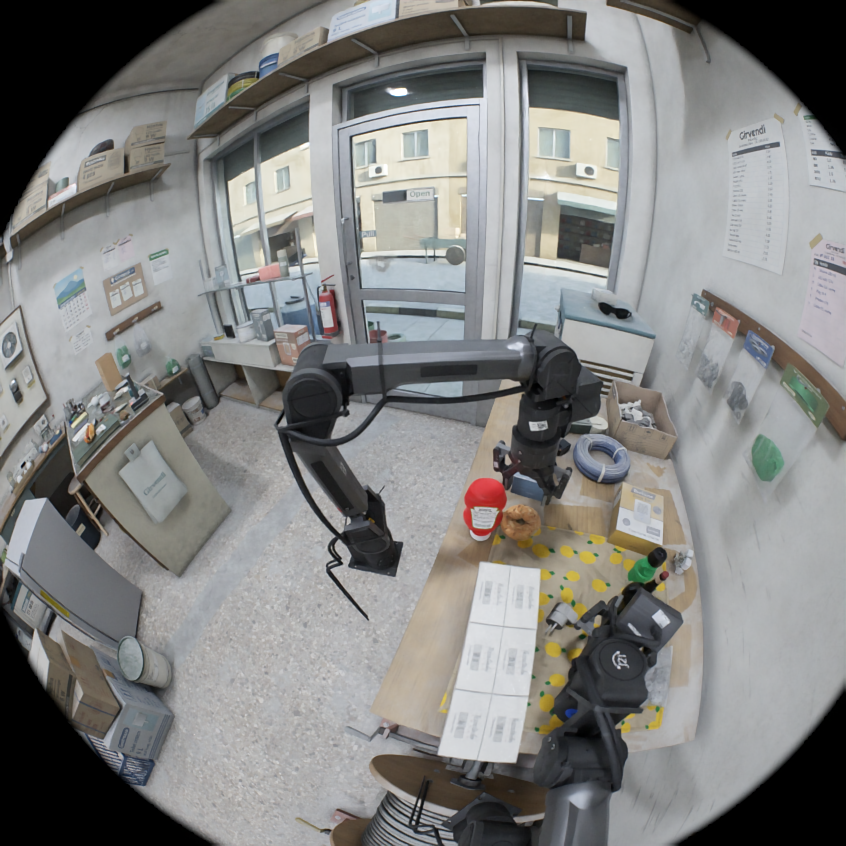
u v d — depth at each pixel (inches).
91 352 41.67
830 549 4.59
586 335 38.67
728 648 10.07
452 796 11.43
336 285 70.38
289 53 20.11
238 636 35.60
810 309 7.77
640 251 43.55
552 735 5.90
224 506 55.96
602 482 27.61
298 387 10.19
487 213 49.80
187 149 42.68
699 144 15.46
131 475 31.12
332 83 33.51
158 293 61.76
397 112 38.63
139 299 54.87
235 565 47.27
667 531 22.05
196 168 51.63
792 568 7.51
